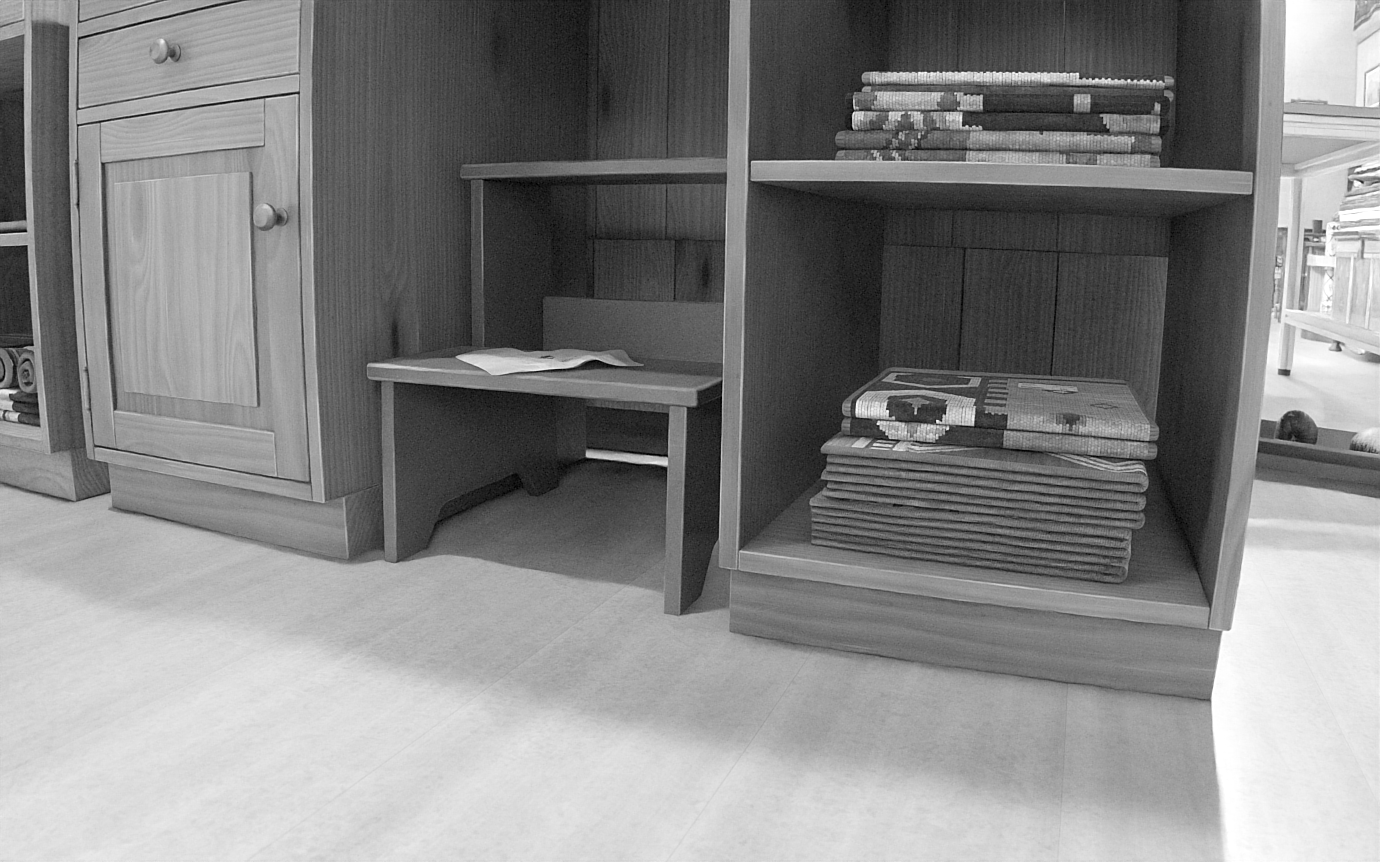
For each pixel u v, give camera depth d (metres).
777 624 0.933
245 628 0.916
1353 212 3.606
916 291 1.501
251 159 1.061
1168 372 1.223
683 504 0.980
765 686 0.838
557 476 1.487
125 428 1.212
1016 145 0.831
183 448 1.169
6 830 0.550
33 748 0.654
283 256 1.053
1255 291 0.699
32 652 0.818
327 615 0.962
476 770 0.686
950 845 0.601
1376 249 3.283
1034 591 0.802
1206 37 0.960
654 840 0.609
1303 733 0.721
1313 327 2.617
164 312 1.149
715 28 1.498
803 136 0.997
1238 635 0.928
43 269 1.237
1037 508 0.825
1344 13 7.364
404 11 1.134
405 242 1.188
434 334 1.263
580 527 1.293
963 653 0.868
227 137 1.062
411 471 1.144
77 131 1.173
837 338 1.209
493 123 1.344
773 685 0.840
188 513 1.236
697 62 1.518
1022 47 1.333
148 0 1.087
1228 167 0.814
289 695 0.784
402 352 1.203
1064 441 0.858
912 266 1.497
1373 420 2.188
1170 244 1.285
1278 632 0.931
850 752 0.725
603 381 0.989
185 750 0.679
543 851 0.592
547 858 0.585
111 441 1.229
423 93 1.189
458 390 1.224
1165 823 0.612
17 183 1.773
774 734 0.753
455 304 1.301
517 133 1.405
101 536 1.170
